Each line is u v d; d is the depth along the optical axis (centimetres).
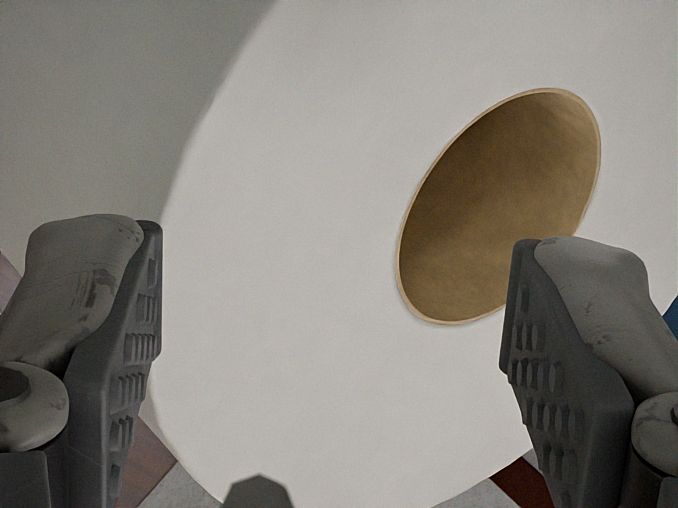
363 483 21.3
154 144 16.0
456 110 17.9
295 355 18.6
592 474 11.2
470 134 22.6
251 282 17.3
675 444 10.3
